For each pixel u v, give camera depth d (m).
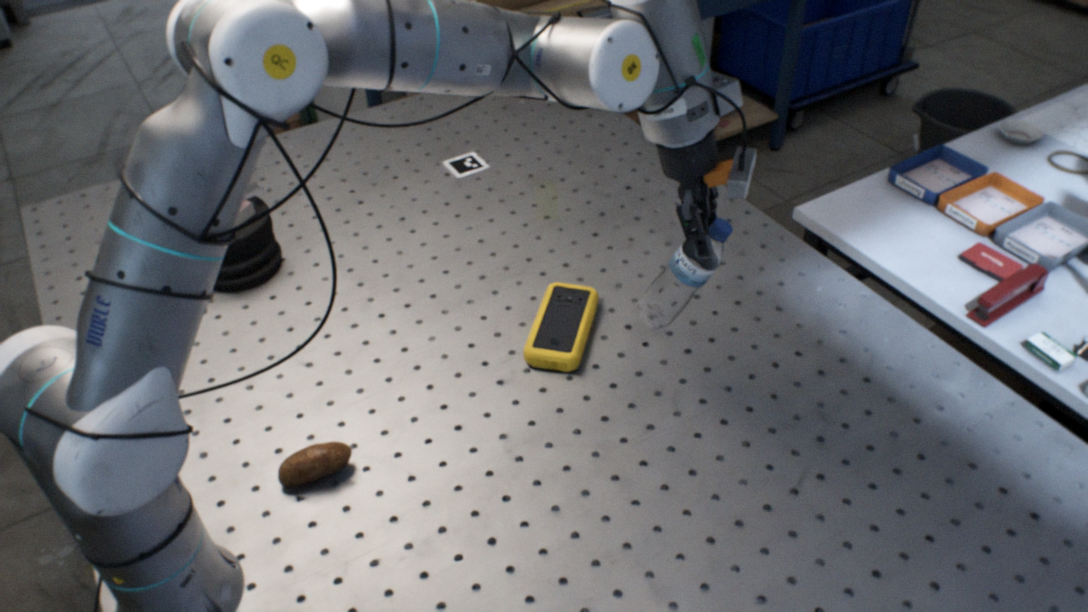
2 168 3.390
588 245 1.644
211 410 1.339
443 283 1.566
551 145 1.934
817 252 1.611
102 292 0.753
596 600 1.077
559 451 1.261
